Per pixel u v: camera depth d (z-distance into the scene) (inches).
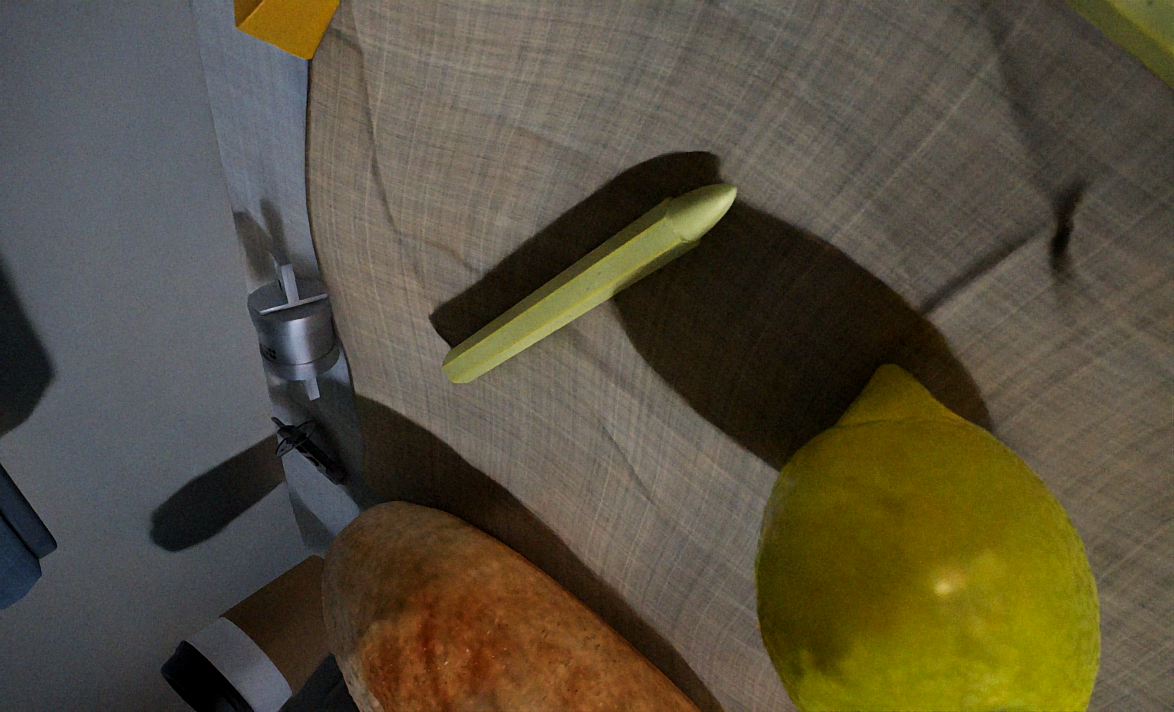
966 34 4.15
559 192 6.65
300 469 15.25
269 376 13.41
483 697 8.51
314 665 14.68
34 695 15.86
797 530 4.66
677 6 5.04
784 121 5.05
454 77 6.65
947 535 4.08
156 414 14.24
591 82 5.79
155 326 13.00
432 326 9.17
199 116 11.41
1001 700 3.87
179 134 11.29
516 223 7.22
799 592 4.50
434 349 9.44
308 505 16.28
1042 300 4.70
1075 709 4.03
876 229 5.09
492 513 11.04
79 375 12.22
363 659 9.30
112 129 10.37
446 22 6.35
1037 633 3.91
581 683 8.78
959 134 4.46
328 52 7.46
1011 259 4.67
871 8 4.36
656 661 10.50
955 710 3.90
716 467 7.43
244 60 8.46
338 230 9.21
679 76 5.32
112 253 11.47
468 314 8.56
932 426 4.72
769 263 5.75
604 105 5.84
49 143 9.75
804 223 5.39
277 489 19.60
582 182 6.42
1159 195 4.03
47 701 16.36
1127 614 5.58
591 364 7.72
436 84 6.82
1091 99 3.98
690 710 9.43
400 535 10.02
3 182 9.54
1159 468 4.84
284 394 13.46
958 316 5.08
